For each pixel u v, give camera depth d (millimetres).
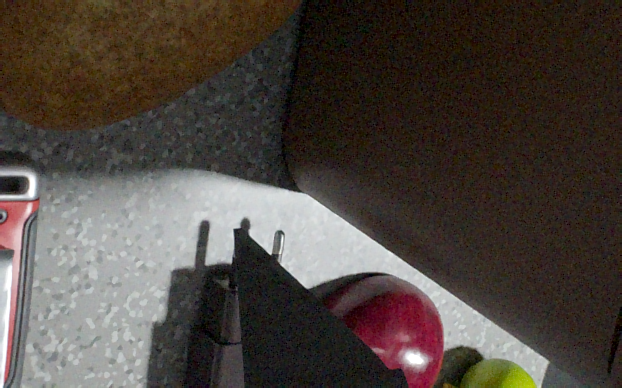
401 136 346
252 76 389
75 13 277
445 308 494
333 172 376
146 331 396
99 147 361
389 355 434
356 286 447
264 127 400
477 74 319
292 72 400
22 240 333
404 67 345
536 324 302
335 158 374
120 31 279
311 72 386
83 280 373
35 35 280
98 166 363
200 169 388
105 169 365
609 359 280
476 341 516
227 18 292
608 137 280
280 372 145
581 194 287
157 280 392
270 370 145
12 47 282
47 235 359
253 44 311
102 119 295
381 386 127
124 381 397
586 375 292
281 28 390
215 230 401
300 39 397
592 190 284
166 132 375
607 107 280
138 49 282
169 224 388
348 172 369
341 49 372
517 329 313
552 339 299
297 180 404
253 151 400
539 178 299
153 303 394
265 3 299
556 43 294
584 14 287
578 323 288
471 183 320
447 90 329
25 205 330
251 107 393
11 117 339
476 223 318
